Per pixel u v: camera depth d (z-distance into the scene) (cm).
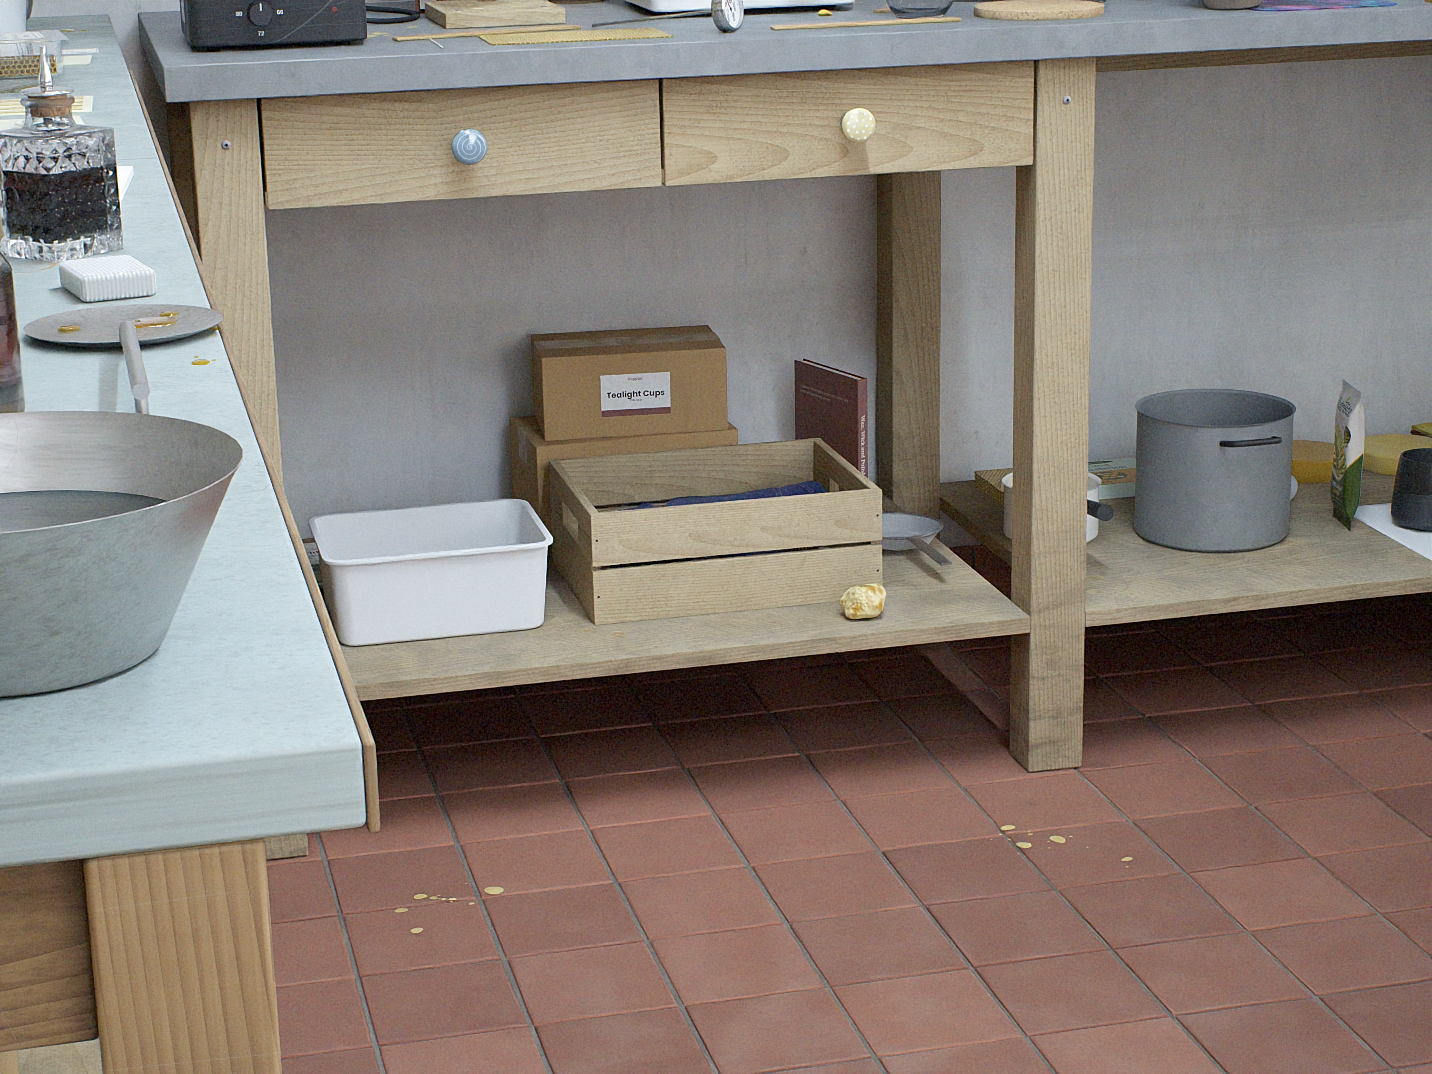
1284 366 384.7
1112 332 376.6
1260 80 372.0
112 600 86.0
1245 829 303.7
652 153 289.7
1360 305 385.1
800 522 319.2
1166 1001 262.4
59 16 328.9
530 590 313.0
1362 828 303.3
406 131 282.5
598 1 333.3
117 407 126.4
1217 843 300.0
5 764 81.2
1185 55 361.4
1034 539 313.4
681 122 289.5
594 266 355.6
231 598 96.9
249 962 83.8
